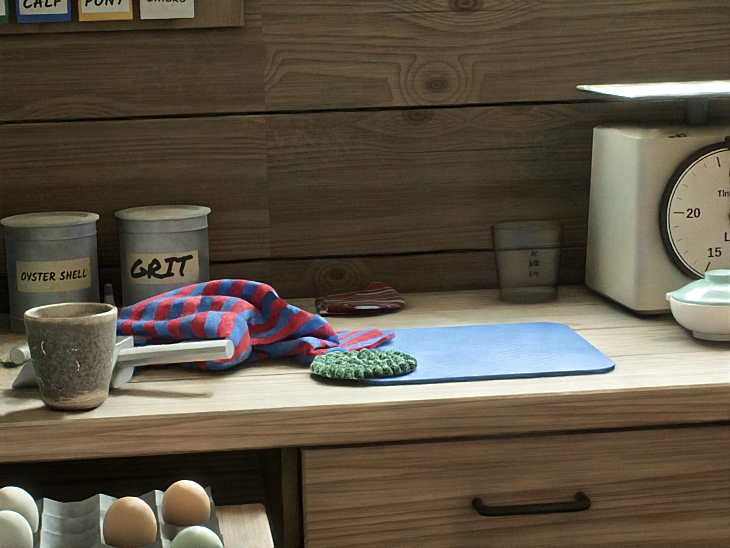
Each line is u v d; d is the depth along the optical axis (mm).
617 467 1682
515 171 2224
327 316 2077
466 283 2239
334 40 2172
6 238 2020
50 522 1472
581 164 2233
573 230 2244
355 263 2217
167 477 2230
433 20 2183
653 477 1688
